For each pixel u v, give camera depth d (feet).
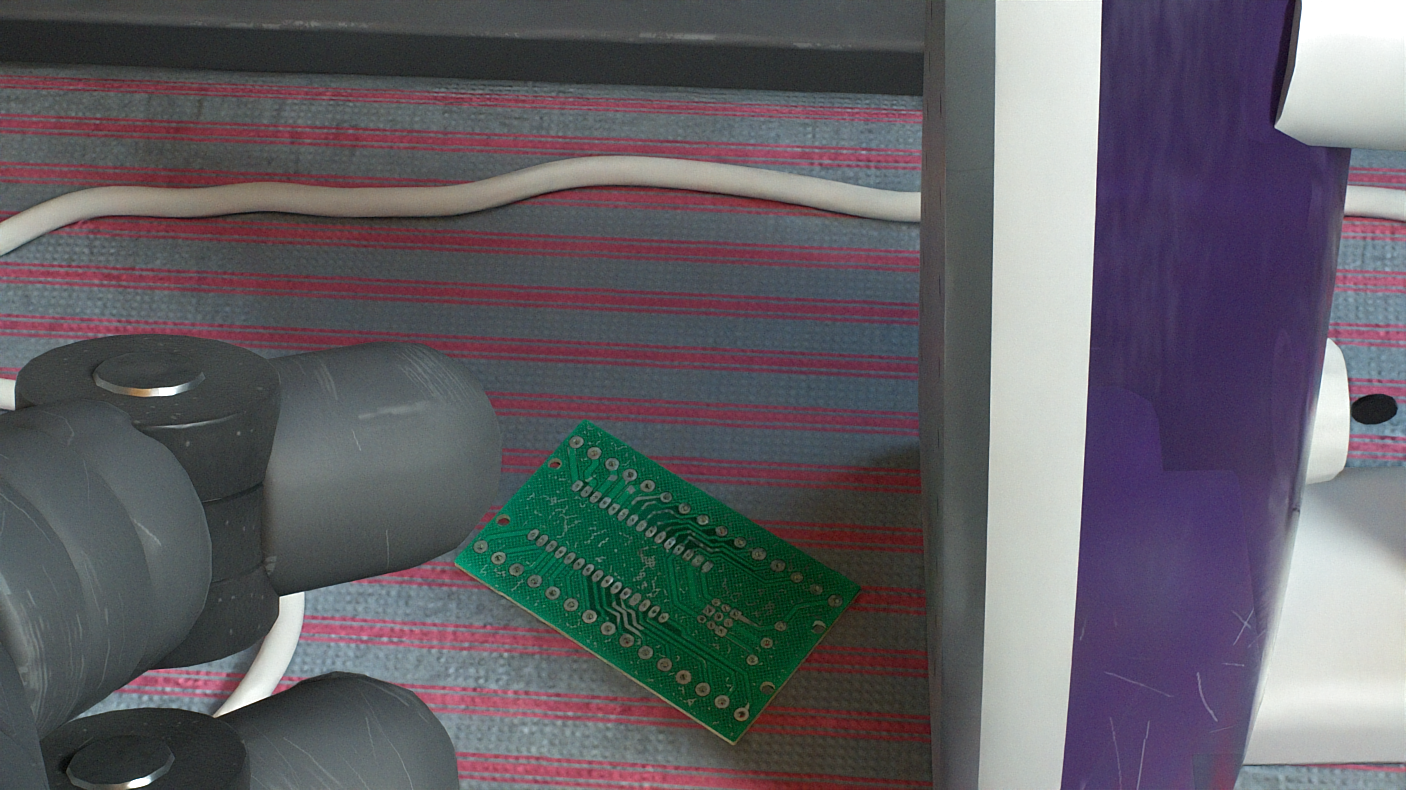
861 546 1.946
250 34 2.421
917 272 2.081
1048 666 1.546
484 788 1.856
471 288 2.097
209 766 0.703
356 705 0.736
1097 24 1.285
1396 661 1.766
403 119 2.197
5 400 2.042
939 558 1.544
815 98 2.203
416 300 2.094
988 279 1.354
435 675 1.907
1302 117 1.348
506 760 1.867
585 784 1.853
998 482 1.438
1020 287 1.356
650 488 1.978
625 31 2.380
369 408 0.712
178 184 2.173
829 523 1.959
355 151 2.181
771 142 2.162
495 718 1.886
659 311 2.074
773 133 2.167
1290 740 1.779
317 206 2.130
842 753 1.855
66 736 0.721
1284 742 1.781
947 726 1.595
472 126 2.189
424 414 0.719
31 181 2.183
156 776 0.698
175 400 0.683
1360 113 1.347
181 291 2.112
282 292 2.106
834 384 2.027
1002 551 1.472
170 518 0.659
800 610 1.913
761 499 1.974
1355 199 2.070
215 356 0.713
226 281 2.115
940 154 1.383
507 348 2.063
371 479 0.709
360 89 2.231
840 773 1.847
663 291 2.085
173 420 0.671
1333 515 1.831
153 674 1.921
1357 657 1.770
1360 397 1.814
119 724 0.726
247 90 2.233
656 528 1.958
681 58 2.390
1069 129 1.310
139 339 0.721
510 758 1.867
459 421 0.725
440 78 2.243
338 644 1.926
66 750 0.714
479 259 2.112
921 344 1.827
